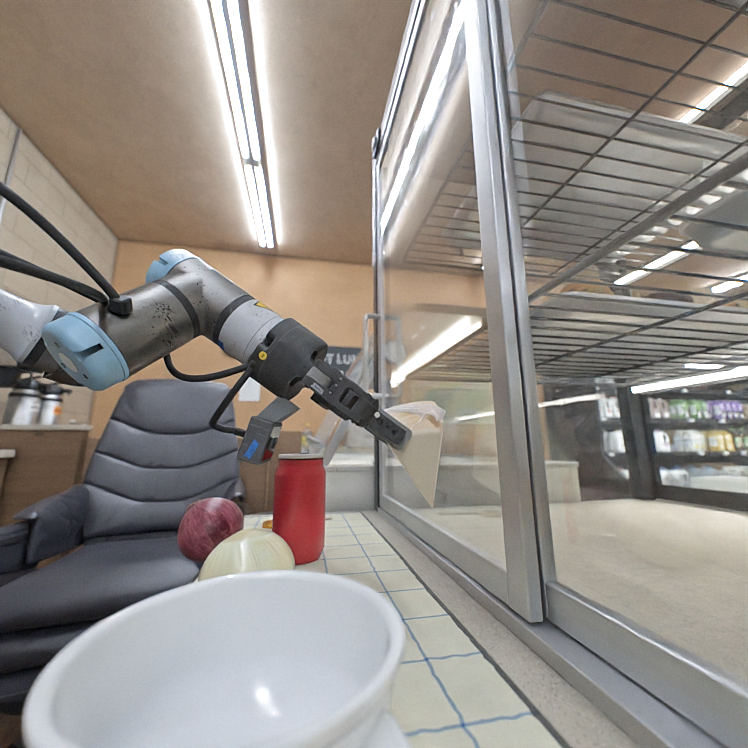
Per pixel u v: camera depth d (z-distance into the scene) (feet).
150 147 8.575
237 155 8.823
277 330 1.039
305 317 13.243
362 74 6.902
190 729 0.509
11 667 2.690
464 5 1.241
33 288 8.640
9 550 3.277
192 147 8.580
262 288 13.126
